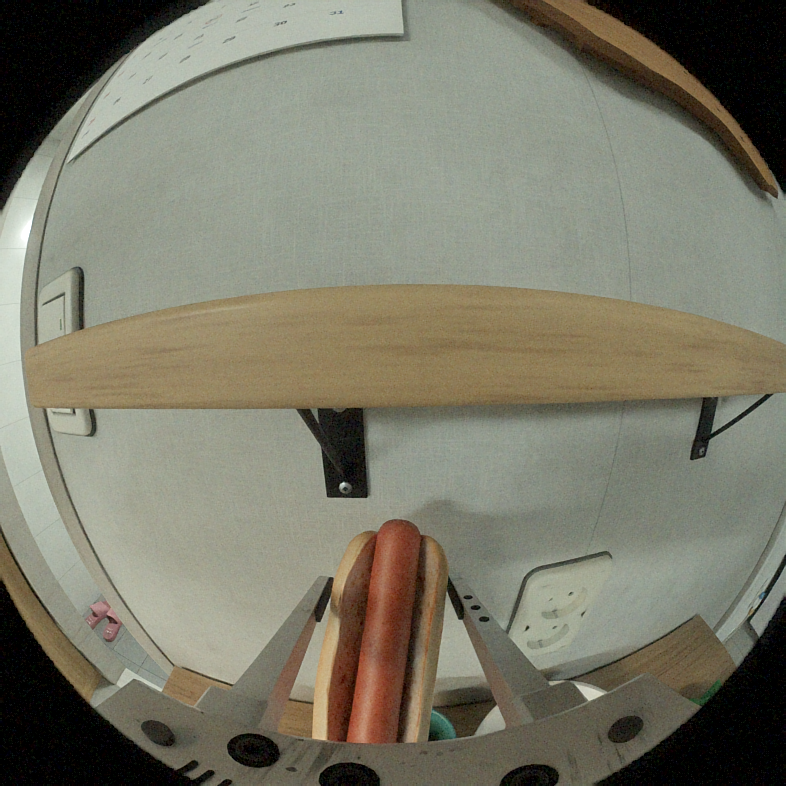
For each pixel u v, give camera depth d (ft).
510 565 0.547
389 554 0.349
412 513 0.512
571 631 0.583
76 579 2.272
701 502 0.540
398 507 0.509
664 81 0.190
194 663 0.702
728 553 0.628
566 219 0.401
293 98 0.345
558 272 0.422
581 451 0.491
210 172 0.374
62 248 0.375
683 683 0.391
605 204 0.390
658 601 0.636
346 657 0.297
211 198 0.387
